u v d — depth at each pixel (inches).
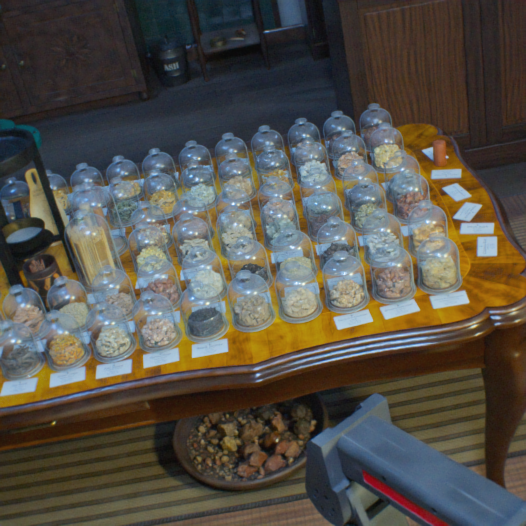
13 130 80.64
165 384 70.85
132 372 71.89
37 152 78.98
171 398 74.64
